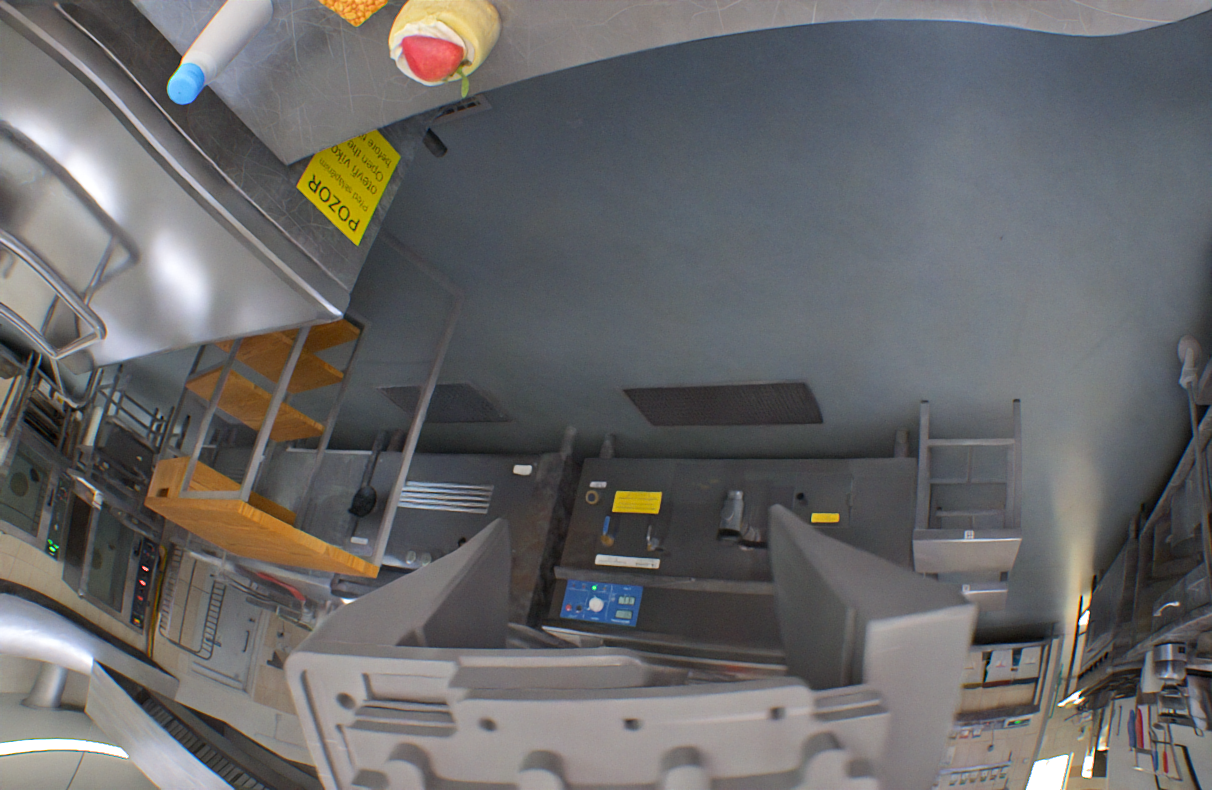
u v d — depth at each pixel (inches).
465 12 18.04
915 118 56.98
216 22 17.12
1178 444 88.85
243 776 123.28
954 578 172.27
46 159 23.36
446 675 4.32
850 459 107.54
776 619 101.06
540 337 105.87
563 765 3.86
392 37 18.65
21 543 183.29
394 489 86.42
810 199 70.17
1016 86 48.69
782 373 101.20
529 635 123.05
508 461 131.98
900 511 100.35
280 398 75.03
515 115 67.88
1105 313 70.42
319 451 101.93
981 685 233.71
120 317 38.96
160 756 108.53
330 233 32.62
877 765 3.82
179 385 160.94
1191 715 91.97
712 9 17.79
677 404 116.03
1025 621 207.78
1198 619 64.13
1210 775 166.19
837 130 61.14
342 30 20.14
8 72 18.69
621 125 66.74
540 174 75.16
